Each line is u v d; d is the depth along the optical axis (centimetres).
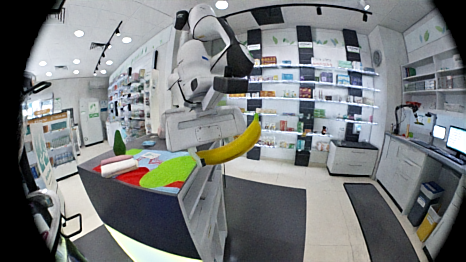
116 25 119.2
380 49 125.8
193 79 24.4
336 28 177.1
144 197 26.8
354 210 113.4
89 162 31.1
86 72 229.8
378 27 108.3
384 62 124.7
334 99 216.5
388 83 128.4
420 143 67.2
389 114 137.3
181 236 29.8
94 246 39.1
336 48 192.0
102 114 374.2
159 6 123.2
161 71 208.3
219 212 95.6
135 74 218.0
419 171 58.0
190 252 31.9
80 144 256.9
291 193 172.3
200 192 45.1
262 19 197.6
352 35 164.1
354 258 55.0
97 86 320.0
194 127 27.0
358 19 122.9
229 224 120.5
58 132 92.4
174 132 24.2
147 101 176.2
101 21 85.9
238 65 30.9
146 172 34.6
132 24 140.2
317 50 208.8
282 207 145.5
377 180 155.1
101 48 159.0
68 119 109.1
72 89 210.4
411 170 72.8
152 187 27.8
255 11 173.3
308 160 249.5
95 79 309.7
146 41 220.8
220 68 32.7
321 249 77.8
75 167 121.5
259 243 96.2
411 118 109.7
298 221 119.4
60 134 97.9
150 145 60.6
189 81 25.6
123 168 30.8
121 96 254.5
